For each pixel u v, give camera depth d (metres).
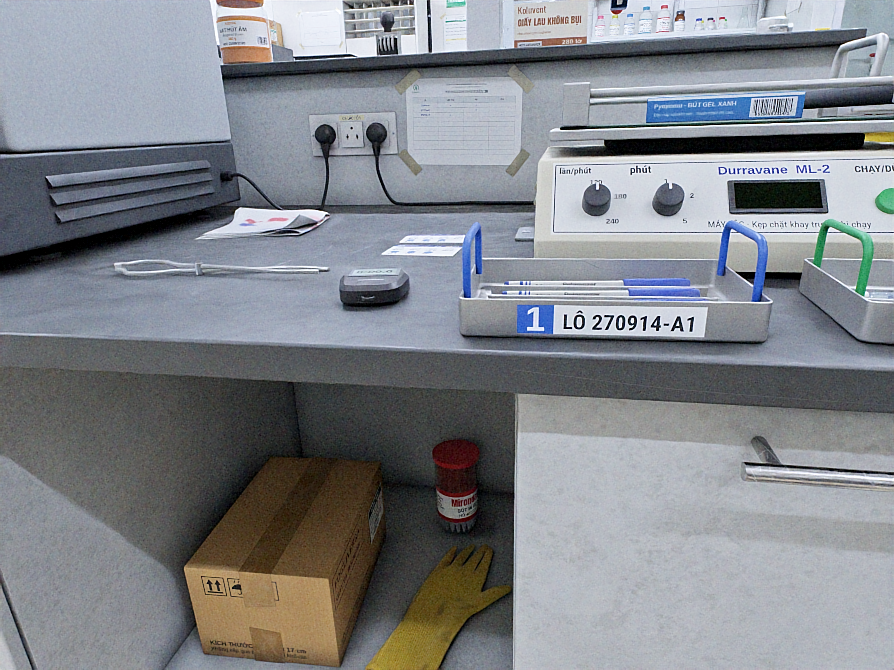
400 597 0.981
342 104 1.064
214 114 0.963
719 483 0.397
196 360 0.413
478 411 1.199
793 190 0.503
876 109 2.889
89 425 0.713
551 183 0.550
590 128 0.570
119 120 0.757
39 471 0.645
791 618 0.423
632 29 3.536
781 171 0.514
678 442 0.392
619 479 0.410
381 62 0.991
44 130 0.648
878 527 0.386
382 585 1.008
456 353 0.374
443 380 0.382
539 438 0.411
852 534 0.391
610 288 0.458
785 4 3.191
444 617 0.925
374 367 0.388
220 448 0.996
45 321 0.460
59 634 0.679
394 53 1.072
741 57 0.922
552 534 0.437
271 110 1.092
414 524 1.160
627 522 0.421
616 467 0.408
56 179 0.663
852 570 0.401
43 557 0.654
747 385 0.345
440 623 0.914
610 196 0.515
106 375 0.737
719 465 0.392
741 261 0.506
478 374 0.375
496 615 0.938
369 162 1.091
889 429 0.363
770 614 0.425
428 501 1.230
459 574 0.998
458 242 0.715
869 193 0.494
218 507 0.996
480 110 1.022
